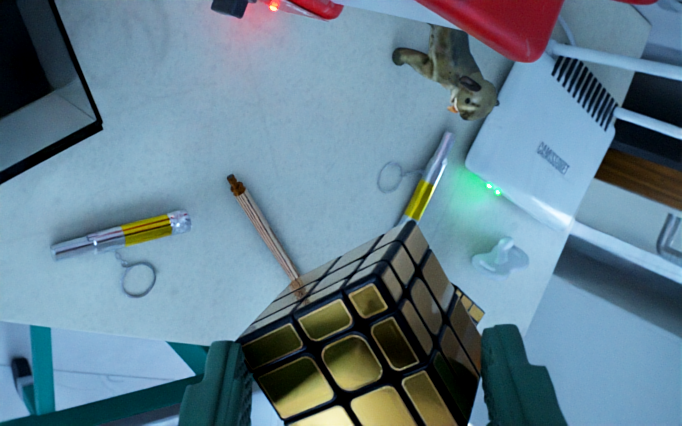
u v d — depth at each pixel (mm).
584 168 684
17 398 1373
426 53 553
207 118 459
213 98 457
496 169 602
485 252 682
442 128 591
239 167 485
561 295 1812
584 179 690
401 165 576
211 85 453
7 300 415
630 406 1666
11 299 417
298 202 526
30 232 411
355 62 515
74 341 1413
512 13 280
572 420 1800
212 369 220
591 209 1302
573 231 2395
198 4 429
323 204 541
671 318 1664
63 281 434
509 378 206
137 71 420
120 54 410
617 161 841
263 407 580
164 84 433
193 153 461
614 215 1204
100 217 436
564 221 692
